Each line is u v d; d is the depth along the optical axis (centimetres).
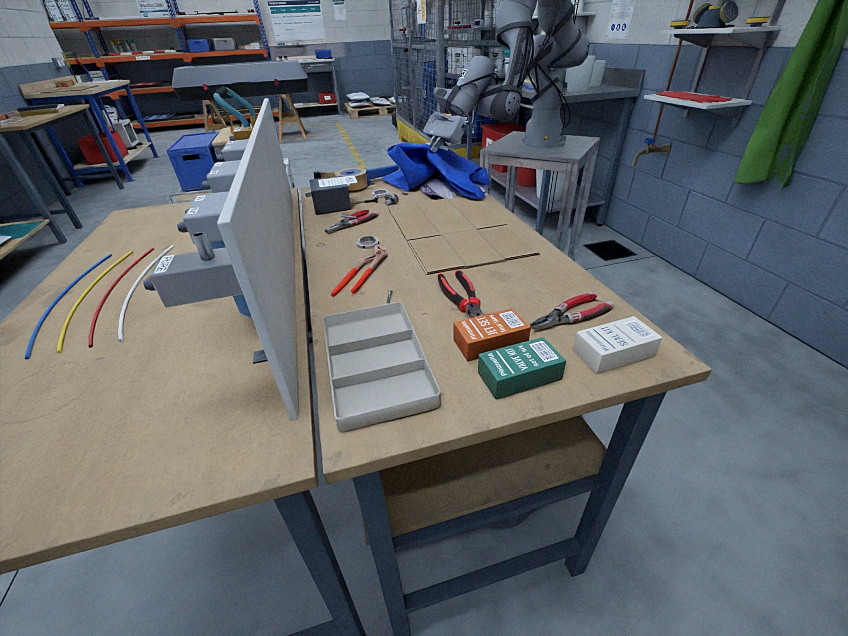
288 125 685.3
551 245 97.9
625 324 64.9
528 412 56.0
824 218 166.2
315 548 64.2
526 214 320.2
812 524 118.1
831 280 168.0
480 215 113.4
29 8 417.5
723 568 109.6
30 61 401.7
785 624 99.0
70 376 66.0
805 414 150.4
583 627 100.2
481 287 83.4
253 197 56.2
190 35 666.8
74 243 309.7
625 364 62.6
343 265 93.8
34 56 409.6
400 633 96.7
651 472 133.7
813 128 163.9
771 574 108.0
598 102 279.6
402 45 446.2
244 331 74.2
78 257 103.3
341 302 80.9
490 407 57.0
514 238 100.3
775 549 113.0
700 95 194.2
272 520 125.6
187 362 67.7
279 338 54.3
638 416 69.7
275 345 50.4
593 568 110.9
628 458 77.5
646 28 230.9
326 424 55.7
